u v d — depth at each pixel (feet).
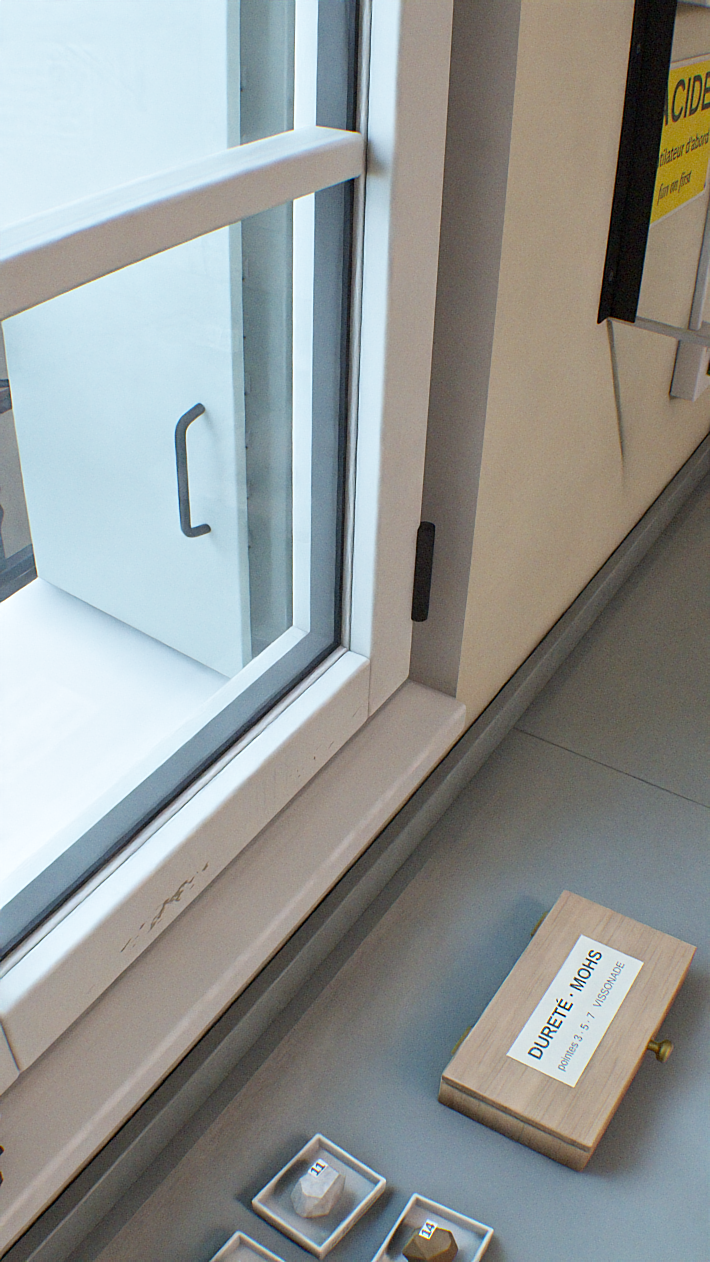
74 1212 2.018
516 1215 2.179
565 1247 2.116
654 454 4.004
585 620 3.726
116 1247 2.092
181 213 1.602
